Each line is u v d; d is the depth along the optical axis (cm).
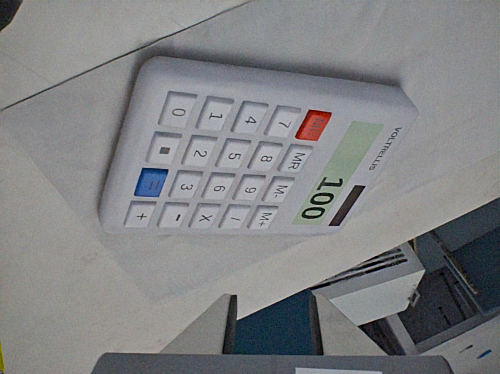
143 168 26.3
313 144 28.9
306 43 26.4
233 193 29.6
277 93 25.7
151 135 25.2
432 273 323.5
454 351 188.9
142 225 28.8
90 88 23.9
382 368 11.1
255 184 29.2
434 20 28.3
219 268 37.1
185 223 30.1
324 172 30.7
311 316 16.6
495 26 30.2
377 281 174.8
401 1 26.6
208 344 14.6
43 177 26.5
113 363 11.2
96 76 23.6
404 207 40.3
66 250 30.6
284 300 111.0
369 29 27.2
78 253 31.2
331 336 15.1
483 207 184.9
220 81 24.3
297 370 11.0
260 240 36.5
